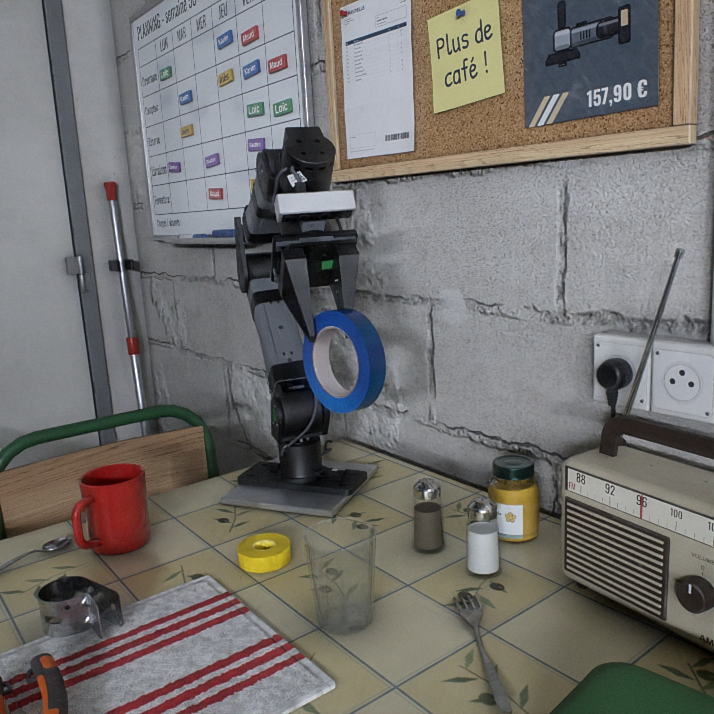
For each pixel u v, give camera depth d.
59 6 1.839
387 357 1.206
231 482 1.102
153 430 2.164
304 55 1.226
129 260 1.996
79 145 1.925
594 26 0.784
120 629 0.708
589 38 0.791
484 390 1.036
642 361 0.712
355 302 1.252
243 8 1.361
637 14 0.741
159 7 1.654
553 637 0.663
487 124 0.932
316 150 0.810
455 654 0.647
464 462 1.096
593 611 0.701
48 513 1.111
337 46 1.153
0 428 1.891
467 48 0.934
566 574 0.748
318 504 0.974
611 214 0.823
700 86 0.716
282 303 1.093
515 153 0.897
